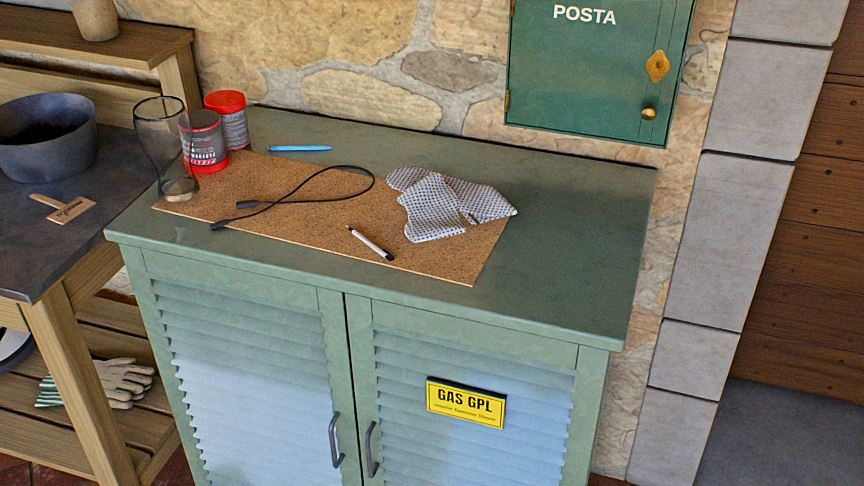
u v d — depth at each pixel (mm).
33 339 2039
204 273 1315
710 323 1640
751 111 1348
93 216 1472
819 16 1227
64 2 1688
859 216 1880
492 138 1546
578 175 1439
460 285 1198
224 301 1348
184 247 1283
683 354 1714
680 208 1503
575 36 1248
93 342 2058
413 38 1478
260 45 1593
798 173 1865
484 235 1294
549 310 1152
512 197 1385
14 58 1838
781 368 2219
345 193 1396
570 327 1123
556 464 1328
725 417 2188
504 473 1373
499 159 1485
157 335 1465
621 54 1241
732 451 2097
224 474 1682
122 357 2014
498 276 1214
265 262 1247
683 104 1381
